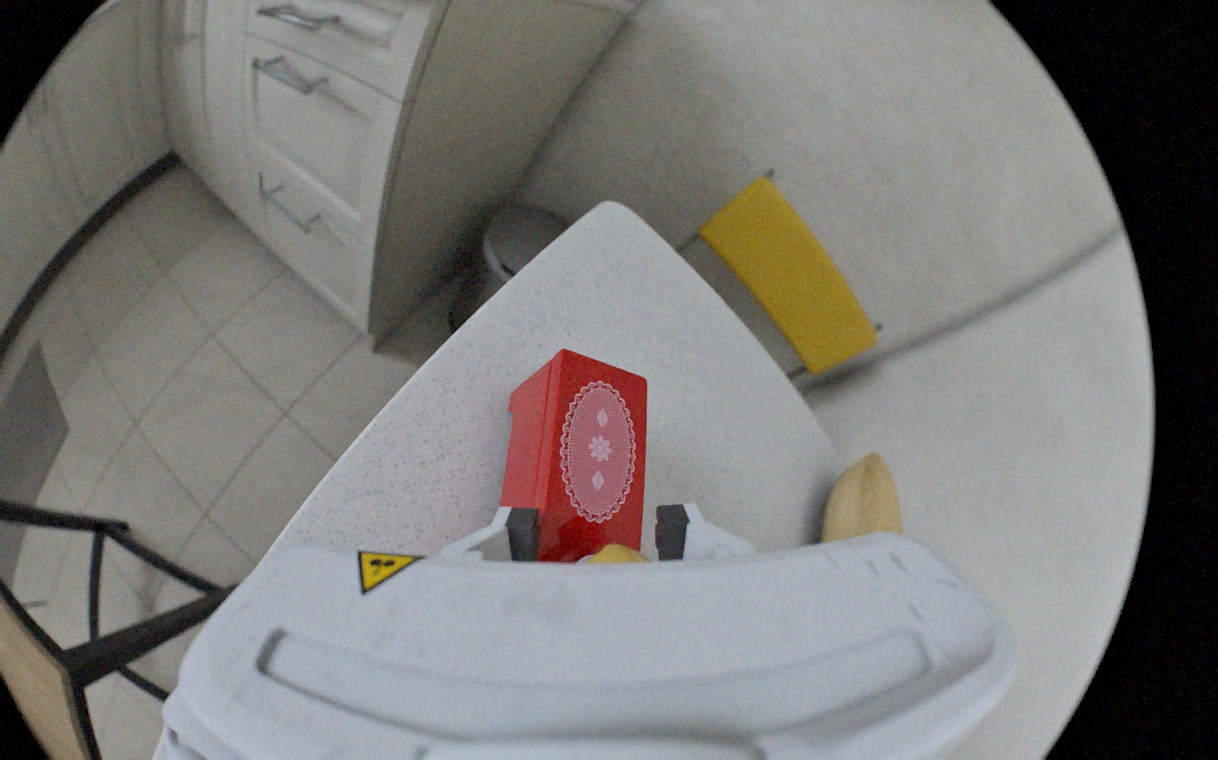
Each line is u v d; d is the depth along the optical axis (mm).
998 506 257
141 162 519
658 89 530
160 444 607
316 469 796
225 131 454
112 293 568
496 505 209
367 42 249
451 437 209
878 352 664
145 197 644
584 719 50
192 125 482
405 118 334
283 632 65
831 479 394
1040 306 237
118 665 133
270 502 723
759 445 332
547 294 268
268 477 736
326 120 360
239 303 790
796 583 71
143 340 622
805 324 583
